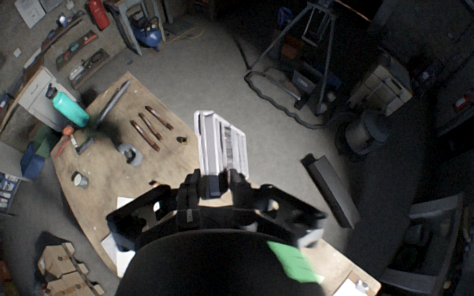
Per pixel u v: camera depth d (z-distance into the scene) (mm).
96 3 1002
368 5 3772
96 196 498
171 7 1961
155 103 644
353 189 1341
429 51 1612
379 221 1222
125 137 587
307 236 83
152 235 71
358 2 3619
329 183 1215
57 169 516
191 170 555
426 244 922
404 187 1347
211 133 154
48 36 768
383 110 1240
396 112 1732
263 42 1983
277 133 1507
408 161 1468
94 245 429
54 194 1161
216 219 90
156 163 556
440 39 1190
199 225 73
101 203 491
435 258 681
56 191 1177
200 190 150
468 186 609
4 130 772
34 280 650
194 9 2169
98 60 1471
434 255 721
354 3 3432
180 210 83
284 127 1532
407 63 2290
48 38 804
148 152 570
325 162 1276
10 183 881
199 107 1573
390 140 1556
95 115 619
